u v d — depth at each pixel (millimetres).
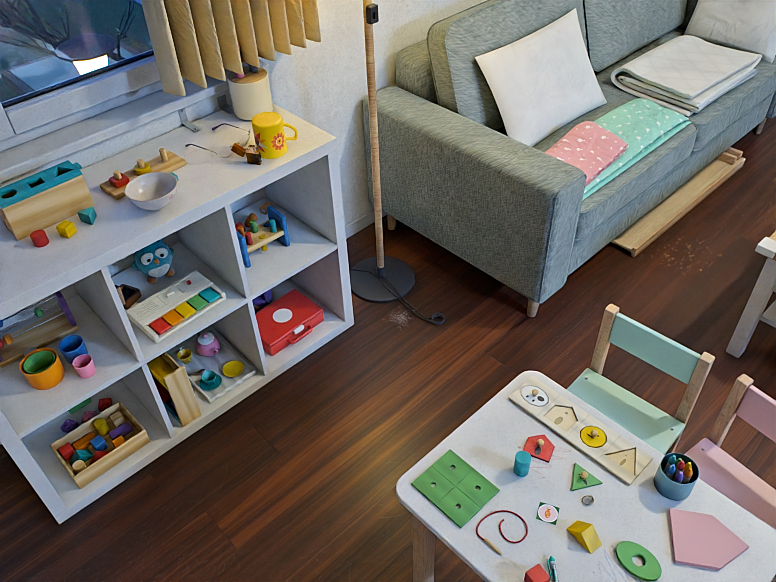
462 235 2427
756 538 1329
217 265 2068
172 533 1900
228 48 1877
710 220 2835
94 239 1648
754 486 1619
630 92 2770
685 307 2470
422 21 2548
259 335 2141
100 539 1895
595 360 1875
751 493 1606
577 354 2325
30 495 2005
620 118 2536
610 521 1366
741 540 1317
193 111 2059
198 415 2139
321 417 2172
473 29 2324
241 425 2161
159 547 1871
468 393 2220
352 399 2220
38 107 1783
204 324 1951
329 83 2378
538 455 1478
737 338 2246
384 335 2425
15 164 1747
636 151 2397
